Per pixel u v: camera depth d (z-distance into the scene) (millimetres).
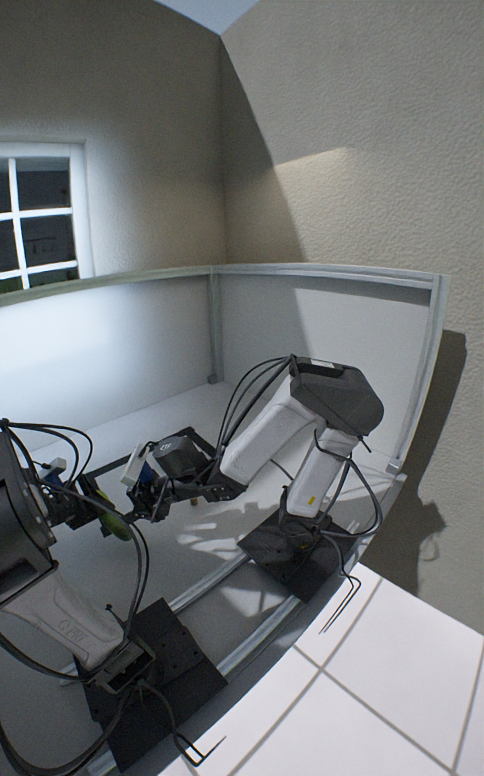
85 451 816
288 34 573
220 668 277
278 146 825
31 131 523
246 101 829
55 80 491
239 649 305
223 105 917
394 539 957
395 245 677
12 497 141
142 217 908
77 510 436
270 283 933
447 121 425
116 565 456
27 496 159
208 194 1068
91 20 449
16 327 670
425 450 781
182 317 1117
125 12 493
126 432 931
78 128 616
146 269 996
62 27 412
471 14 251
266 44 644
